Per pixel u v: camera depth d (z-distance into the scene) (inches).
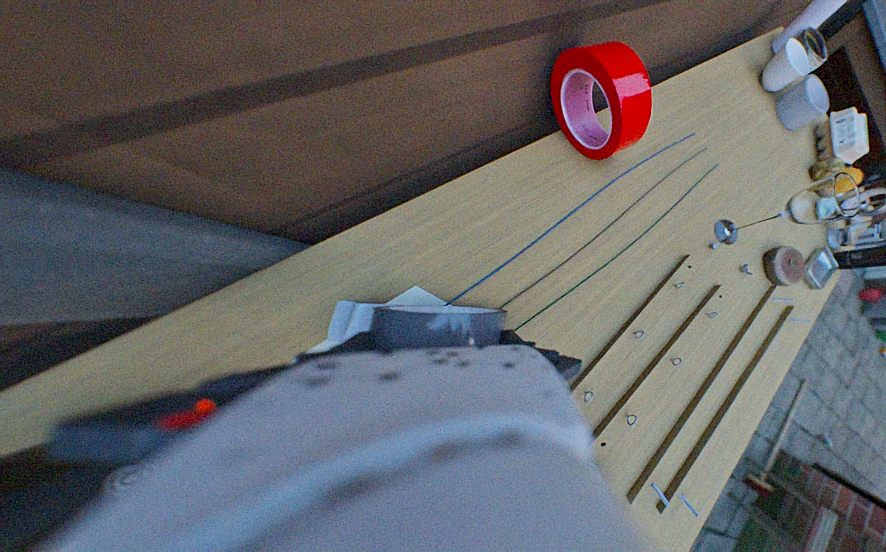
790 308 18.87
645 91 8.45
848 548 51.97
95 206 3.89
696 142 15.10
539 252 10.40
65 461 4.23
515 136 11.05
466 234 9.16
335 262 7.50
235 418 2.06
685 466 13.54
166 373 6.04
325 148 6.11
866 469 102.08
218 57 3.85
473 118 8.45
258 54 4.08
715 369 14.99
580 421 2.77
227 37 3.74
